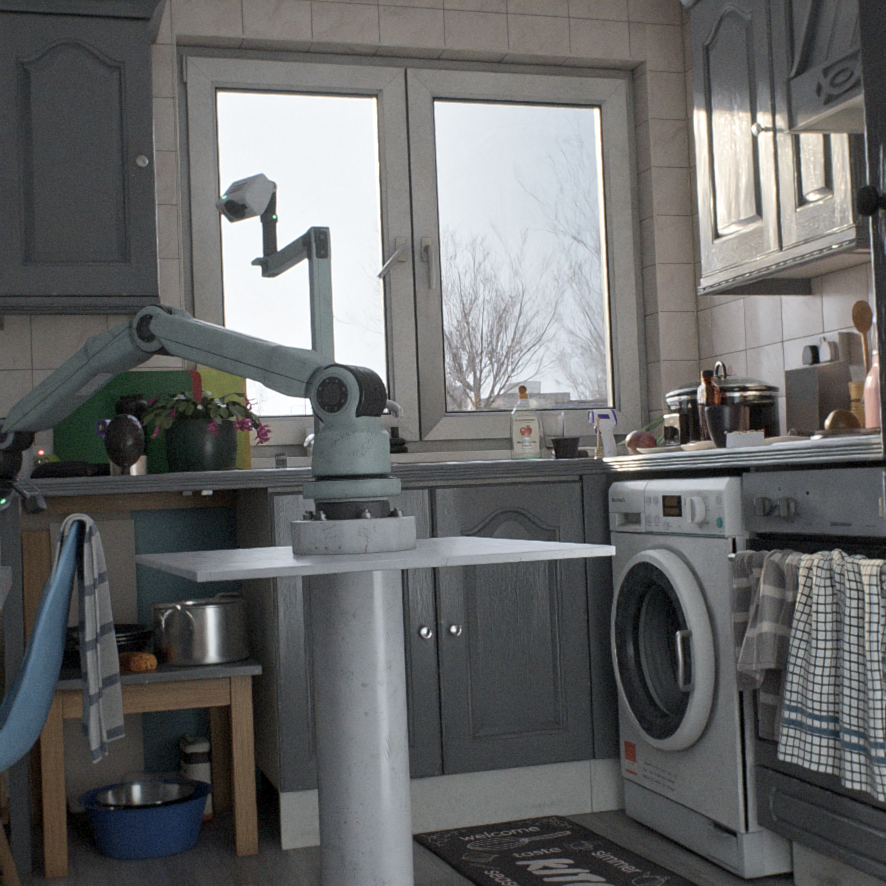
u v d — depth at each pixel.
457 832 3.203
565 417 4.093
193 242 3.786
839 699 2.277
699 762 2.885
